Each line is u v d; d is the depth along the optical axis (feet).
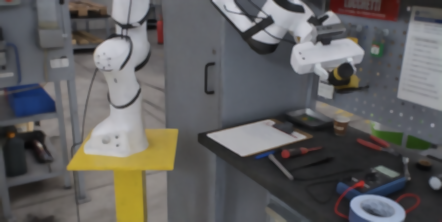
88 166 4.430
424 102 4.391
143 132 4.864
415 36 4.356
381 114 4.870
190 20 5.467
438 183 3.812
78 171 8.693
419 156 4.550
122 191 4.976
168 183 6.965
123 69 4.343
